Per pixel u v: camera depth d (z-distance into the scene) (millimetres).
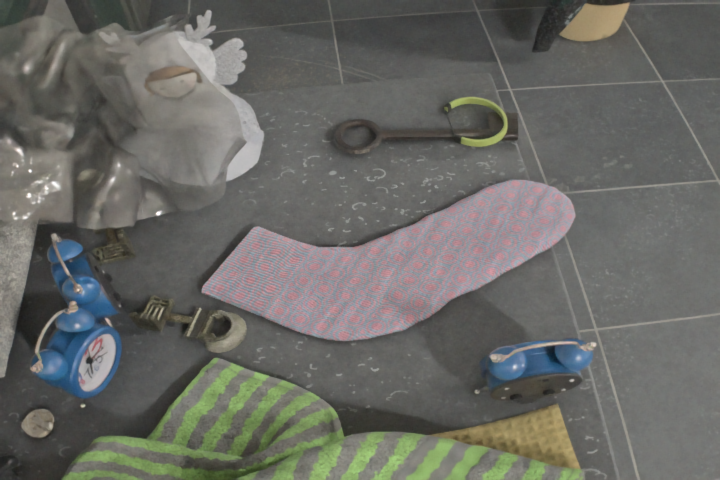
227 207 573
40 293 534
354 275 519
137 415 471
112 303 476
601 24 1936
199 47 499
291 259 530
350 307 504
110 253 546
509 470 408
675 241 1577
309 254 532
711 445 1288
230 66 564
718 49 1967
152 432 453
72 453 455
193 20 2157
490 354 412
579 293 1514
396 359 487
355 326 495
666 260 1549
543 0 2130
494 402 463
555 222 538
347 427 459
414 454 413
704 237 1579
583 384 466
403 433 426
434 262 522
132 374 490
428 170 584
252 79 1971
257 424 448
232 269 528
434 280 513
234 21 2139
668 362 1403
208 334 496
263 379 473
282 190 580
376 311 501
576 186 1686
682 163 1712
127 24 1999
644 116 1813
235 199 577
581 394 462
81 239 562
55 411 474
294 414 444
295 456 397
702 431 1307
